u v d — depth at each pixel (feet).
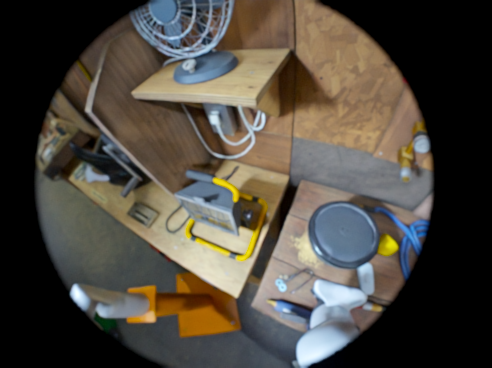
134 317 2.033
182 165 2.194
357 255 1.354
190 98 1.061
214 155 2.591
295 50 1.123
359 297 0.838
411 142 1.082
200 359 3.443
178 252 2.118
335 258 1.389
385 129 1.233
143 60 1.360
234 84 0.967
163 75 1.331
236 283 1.790
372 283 1.438
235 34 1.196
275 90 1.356
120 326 4.139
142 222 2.473
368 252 1.345
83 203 7.267
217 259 1.973
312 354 0.420
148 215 2.474
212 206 1.513
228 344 3.558
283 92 1.432
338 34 0.898
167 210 2.505
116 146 1.588
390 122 1.149
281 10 0.931
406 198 1.648
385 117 1.161
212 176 1.450
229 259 1.945
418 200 1.564
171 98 1.143
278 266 1.794
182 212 2.430
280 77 1.334
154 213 2.515
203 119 2.077
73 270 5.442
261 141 2.077
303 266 1.738
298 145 1.853
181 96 1.082
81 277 5.229
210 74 1.039
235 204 1.612
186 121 2.038
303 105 1.444
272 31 1.072
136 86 1.391
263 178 2.446
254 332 3.607
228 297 4.119
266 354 3.288
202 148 2.450
